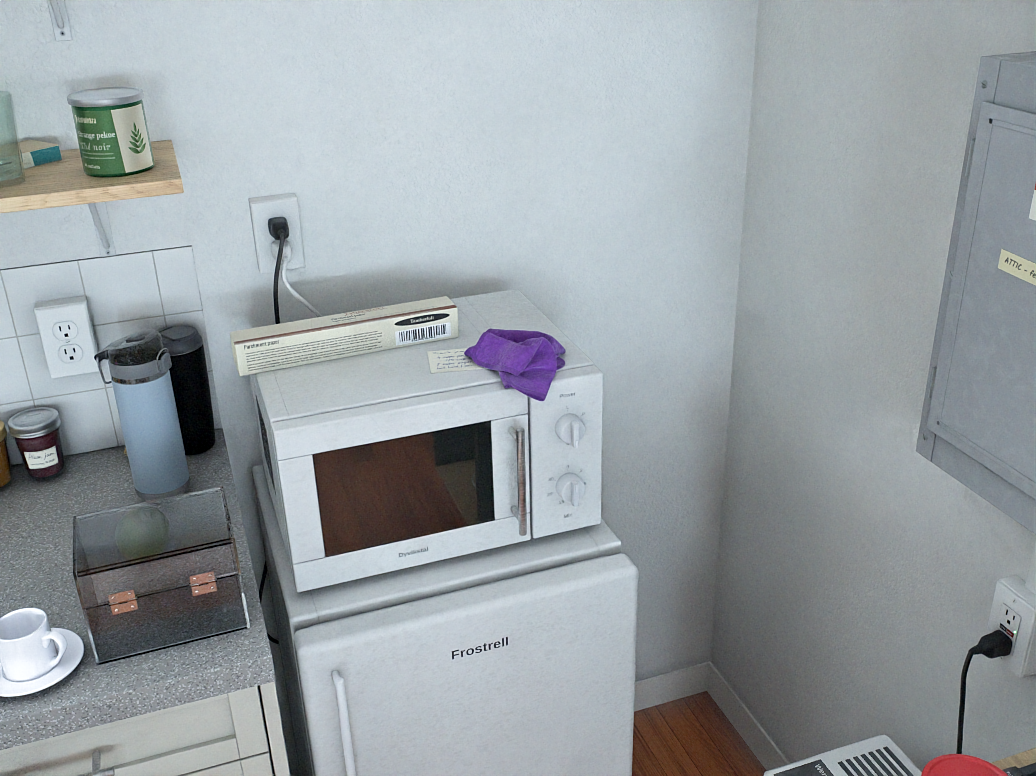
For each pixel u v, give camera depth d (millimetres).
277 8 1526
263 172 1616
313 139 1621
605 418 2032
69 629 1291
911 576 1651
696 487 2185
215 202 1609
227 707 1306
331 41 1571
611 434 2053
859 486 1743
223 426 1766
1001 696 1500
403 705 1445
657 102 1795
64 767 1260
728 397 2116
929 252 1486
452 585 1470
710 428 2133
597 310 1925
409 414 1373
